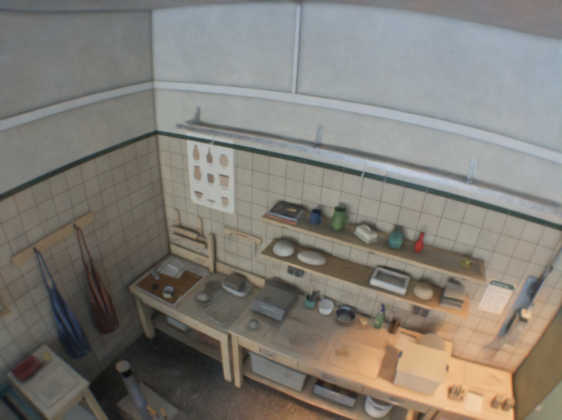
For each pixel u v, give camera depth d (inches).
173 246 144.05
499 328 93.52
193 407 113.39
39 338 90.39
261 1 83.51
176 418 99.43
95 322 111.58
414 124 81.64
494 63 65.91
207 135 111.77
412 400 84.81
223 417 110.99
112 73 94.75
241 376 120.22
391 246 91.76
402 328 109.26
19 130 71.99
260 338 103.73
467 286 93.30
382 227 98.25
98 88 91.85
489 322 94.42
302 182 103.74
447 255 89.37
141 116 112.01
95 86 90.58
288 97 92.58
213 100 104.76
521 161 72.28
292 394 113.80
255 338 103.84
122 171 111.12
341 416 113.40
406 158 86.43
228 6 88.28
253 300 119.04
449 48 69.44
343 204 100.77
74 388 79.14
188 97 108.42
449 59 70.63
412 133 82.87
